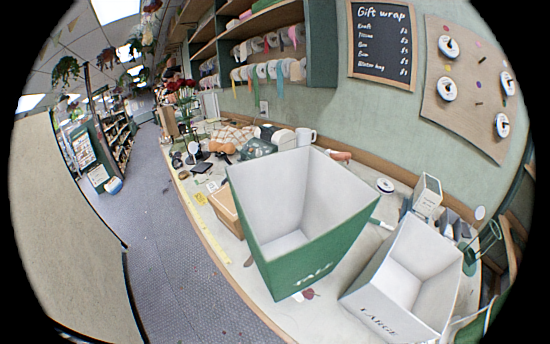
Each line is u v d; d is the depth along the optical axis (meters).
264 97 0.985
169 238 1.332
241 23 0.493
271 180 0.269
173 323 0.648
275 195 0.295
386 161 0.569
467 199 0.265
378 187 0.527
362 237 0.370
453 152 0.295
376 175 0.599
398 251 0.271
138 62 2.426
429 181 0.345
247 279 0.306
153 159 2.946
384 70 0.391
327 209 0.268
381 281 0.252
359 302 0.180
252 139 0.718
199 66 1.199
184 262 1.132
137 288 0.802
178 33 1.195
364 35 0.357
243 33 0.648
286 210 0.337
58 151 0.324
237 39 0.756
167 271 1.028
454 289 0.073
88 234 0.547
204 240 0.393
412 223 0.228
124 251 1.089
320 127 0.782
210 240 0.394
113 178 1.955
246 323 0.748
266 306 0.252
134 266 0.981
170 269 1.051
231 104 1.338
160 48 2.257
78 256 0.320
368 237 0.366
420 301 0.152
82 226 0.503
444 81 0.205
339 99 0.622
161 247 1.229
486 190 0.164
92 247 0.530
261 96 1.001
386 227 0.370
